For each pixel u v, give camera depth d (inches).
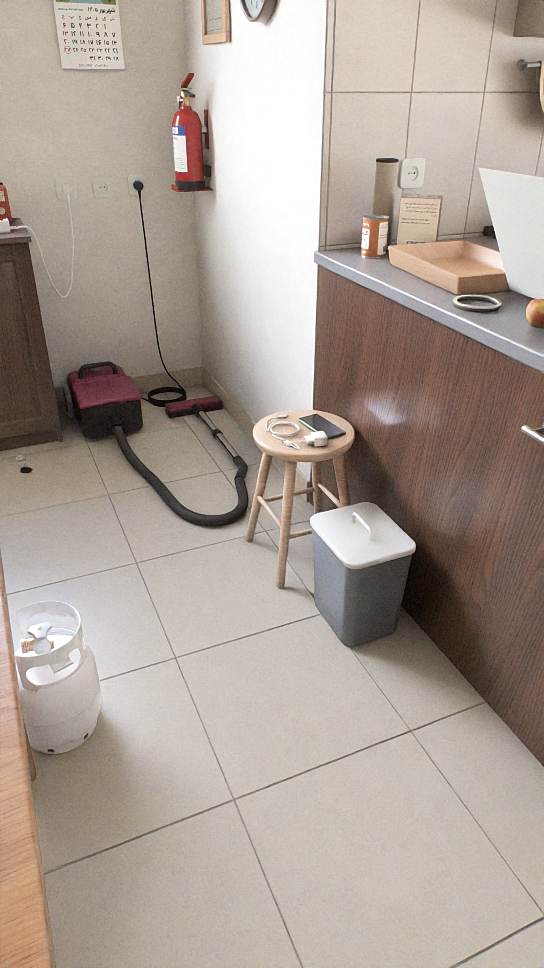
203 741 61.82
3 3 95.27
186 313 127.58
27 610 59.70
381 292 67.03
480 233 87.06
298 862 52.25
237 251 103.75
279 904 49.57
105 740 61.87
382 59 71.70
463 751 61.01
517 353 51.21
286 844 53.48
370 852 52.96
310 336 85.88
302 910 49.22
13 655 31.41
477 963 46.30
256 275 98.56
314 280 81.72
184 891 50.34
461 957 46.62
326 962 46.32
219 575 82.68
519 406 53.29
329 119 72.41
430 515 68.36
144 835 54.17
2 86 99.71
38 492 99.22
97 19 100.12
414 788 57.79
